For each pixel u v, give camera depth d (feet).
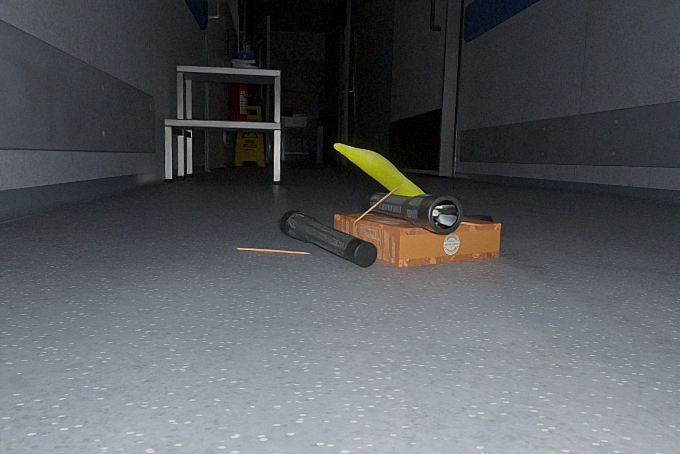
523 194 5.426
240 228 2.300
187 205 3.272
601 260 1.761
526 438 0.606
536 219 3.010
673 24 4.621
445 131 10.001
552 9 6.645
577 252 1.910
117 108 4.052
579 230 2.556
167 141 5.743
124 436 0.587
